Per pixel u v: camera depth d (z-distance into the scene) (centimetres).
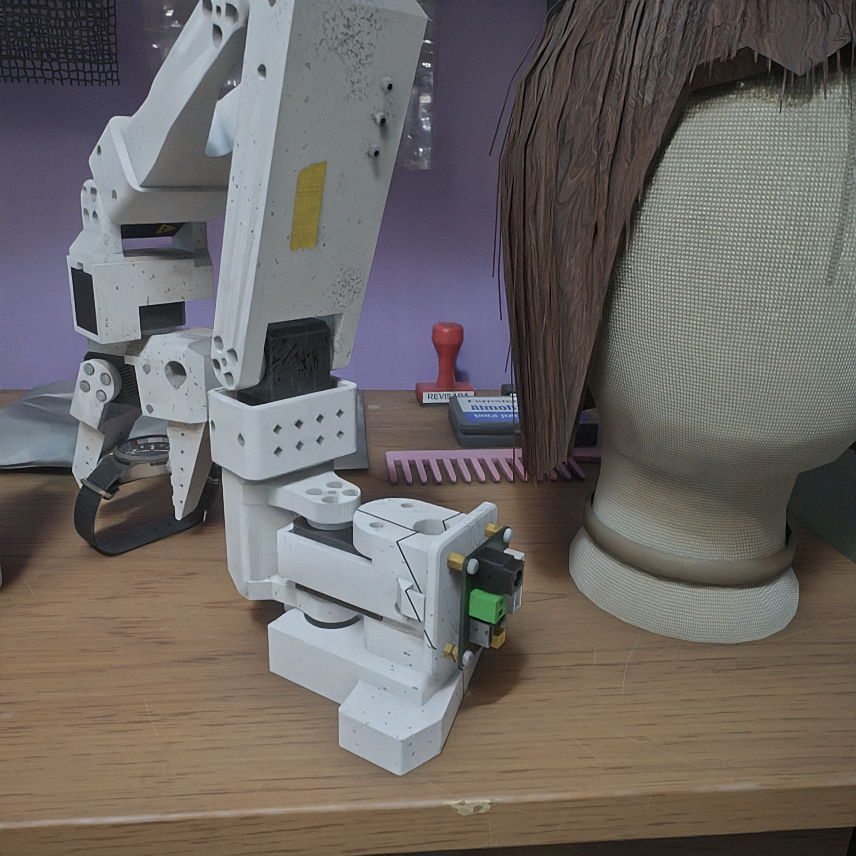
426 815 25.4
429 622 26.1
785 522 36.7
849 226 24.6
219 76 25.9
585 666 32.4
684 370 28.1
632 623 35.4
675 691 31.0
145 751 27.1
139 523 43.6
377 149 26.2
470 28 62.2
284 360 29.0
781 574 36.0
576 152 27.5
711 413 28.1
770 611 34.7
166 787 25.6
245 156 24.9
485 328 70.5
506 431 56.7
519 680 31.4
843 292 25.3
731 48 24.2
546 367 31.0
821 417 27.3
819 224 24.6
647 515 35.2
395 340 70.1
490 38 62.6
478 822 25.7
